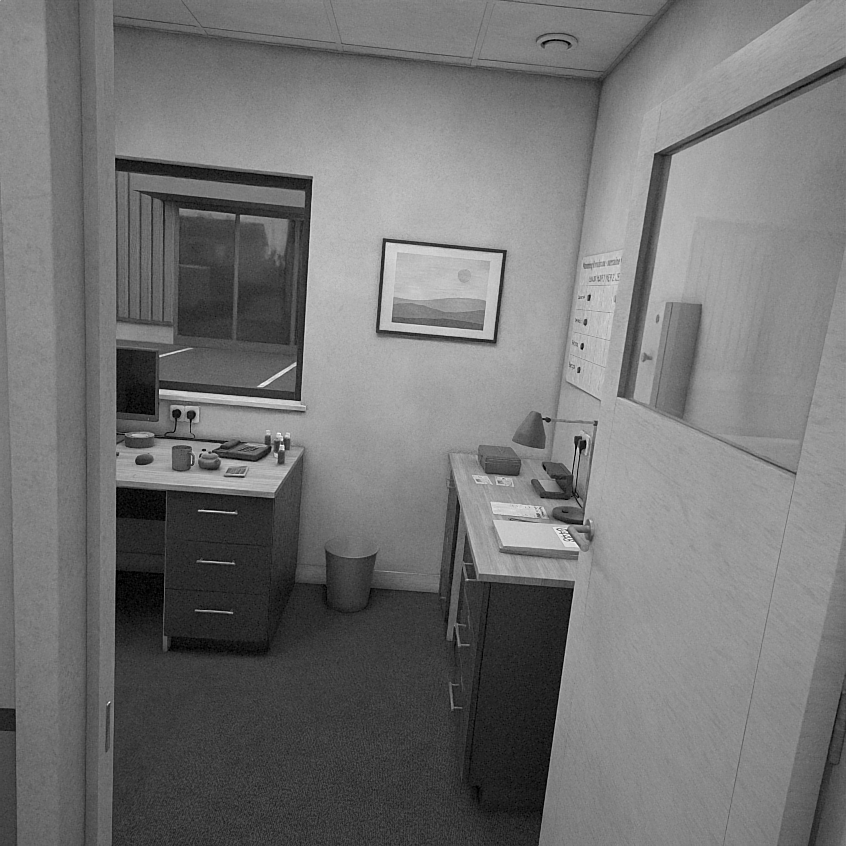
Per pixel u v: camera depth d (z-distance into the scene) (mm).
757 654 903
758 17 1667
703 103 1193
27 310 575
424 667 2828
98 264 621
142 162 3198
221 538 2663
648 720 1216
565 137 3118
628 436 1409
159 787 2057
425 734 2404
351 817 2005
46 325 578
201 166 3172
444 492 3444
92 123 597
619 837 1309
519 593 1946
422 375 3321
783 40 963
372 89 3057
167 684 2559
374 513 3457
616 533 1435
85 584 680
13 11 530
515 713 2023
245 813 1986
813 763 819
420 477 3425
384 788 2131
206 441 3282
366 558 3187
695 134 1224
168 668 2660
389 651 2926
